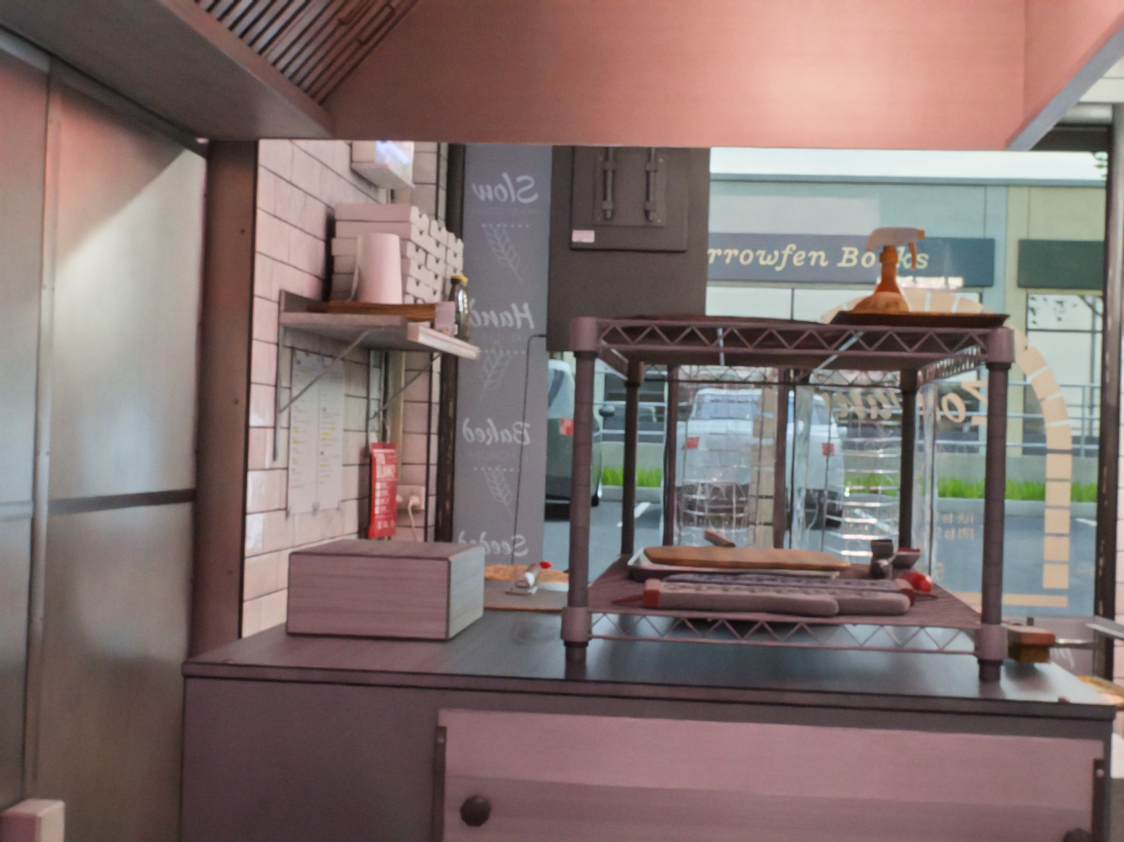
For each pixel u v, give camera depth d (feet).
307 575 7.514
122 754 11.814
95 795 11.327
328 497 15.895
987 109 12.434
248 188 13.268
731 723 6.319
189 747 6.544
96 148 10.989
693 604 6.987
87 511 11.009
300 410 14.779
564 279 18.853
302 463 14.905
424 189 18.681
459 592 7.725
